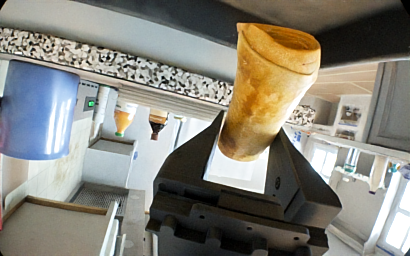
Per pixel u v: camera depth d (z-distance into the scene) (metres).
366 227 3.102
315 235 0.084
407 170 0.873
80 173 1.355
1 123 0.294
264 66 0.089
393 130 1.137
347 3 0.178
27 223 0.545
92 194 1.340
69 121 0.366
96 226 0.647
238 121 0.126
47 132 0.323
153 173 1.997
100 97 0.879
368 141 1.283
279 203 0.089
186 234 0.086
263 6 0.232
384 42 0.163
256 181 4.768
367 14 0.180
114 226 0.682
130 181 1.952
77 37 0.244
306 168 0.112
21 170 0.590
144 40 0.266
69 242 0.537
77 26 0.242
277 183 0.126
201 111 0.368
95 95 1.068
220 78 0.300
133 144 1.705
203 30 0.238
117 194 1.440
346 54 0.205
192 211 0.081
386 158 1.021
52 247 0.495
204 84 0.275
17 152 0.298
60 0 0.231
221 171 2.578
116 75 0.247
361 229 3.178
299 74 0.089
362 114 3.082
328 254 2.705
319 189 0.099
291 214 0.101
